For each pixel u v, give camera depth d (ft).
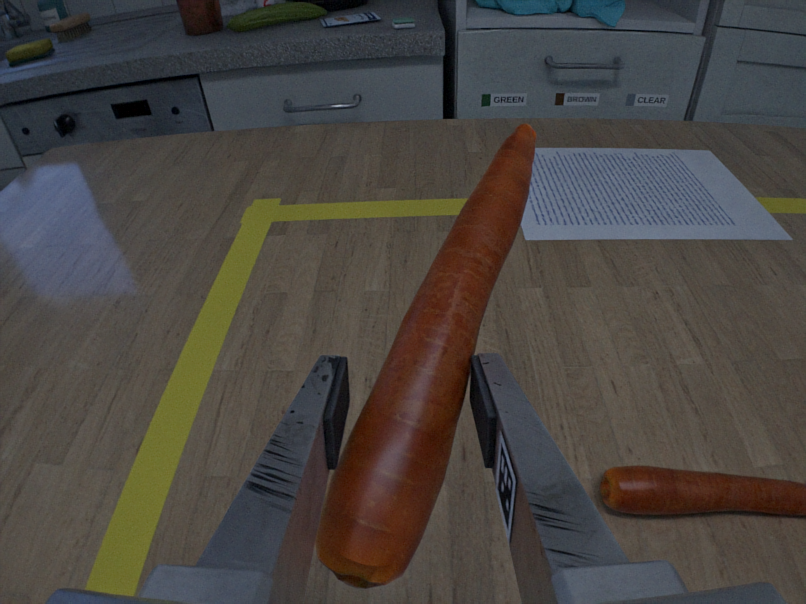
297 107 2.723
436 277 0.483
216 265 1.552
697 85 2.823
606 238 1.557
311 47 2.552
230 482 0.991
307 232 1.662
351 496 0.366
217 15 2.739
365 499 0.362
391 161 2.024
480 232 0.505
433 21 2.688
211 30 2.849
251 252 1.592
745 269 1.414
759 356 1.159
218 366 1.232
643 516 0.889
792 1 2.385
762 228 1.570
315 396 0.378
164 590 0.188
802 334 1.202
